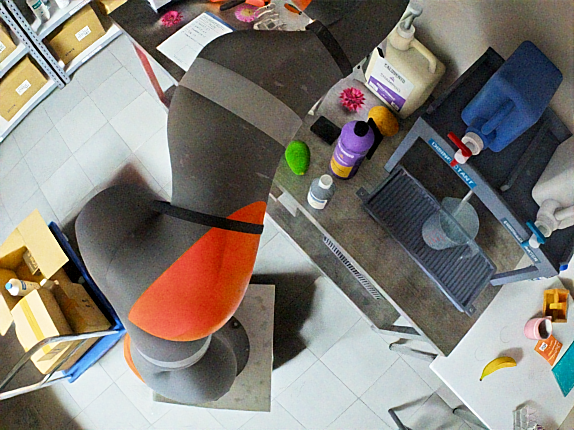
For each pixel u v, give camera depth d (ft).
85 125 6.741
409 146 2.896
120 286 1.115
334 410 5.642
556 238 2.356
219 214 1.088
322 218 3.369
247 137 1.086
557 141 2.567
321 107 3.641
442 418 5.606
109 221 1.159
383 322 5.387
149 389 5.614
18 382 5.437
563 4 1.746
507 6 2.197
